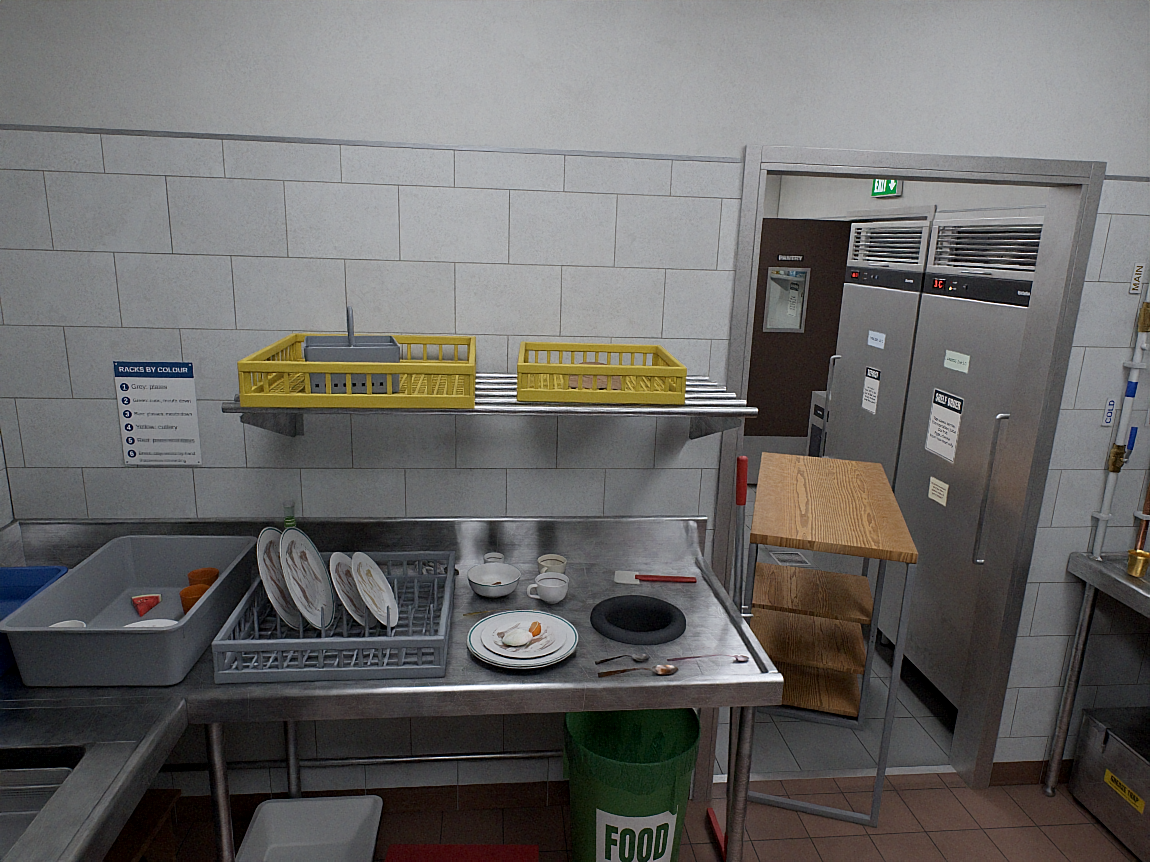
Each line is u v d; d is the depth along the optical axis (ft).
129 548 6.900
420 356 7.258
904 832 8.423
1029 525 8.333
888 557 7.767
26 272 6.729
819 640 10.774
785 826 8.452
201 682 5.592
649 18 6.755
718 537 7.991
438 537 7.651
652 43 6.808
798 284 22.118
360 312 7.102
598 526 7.796
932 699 10.939
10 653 5.658
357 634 6.331
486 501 7.678
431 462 7.522
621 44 6.784
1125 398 7.998
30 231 6.652
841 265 18.985
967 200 14.277
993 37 7.093
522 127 6.869
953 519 9.963
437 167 6.861
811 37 6.931
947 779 9.292
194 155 6.637
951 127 7.256
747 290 7.381
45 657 5.381
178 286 6.885
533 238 7.097
